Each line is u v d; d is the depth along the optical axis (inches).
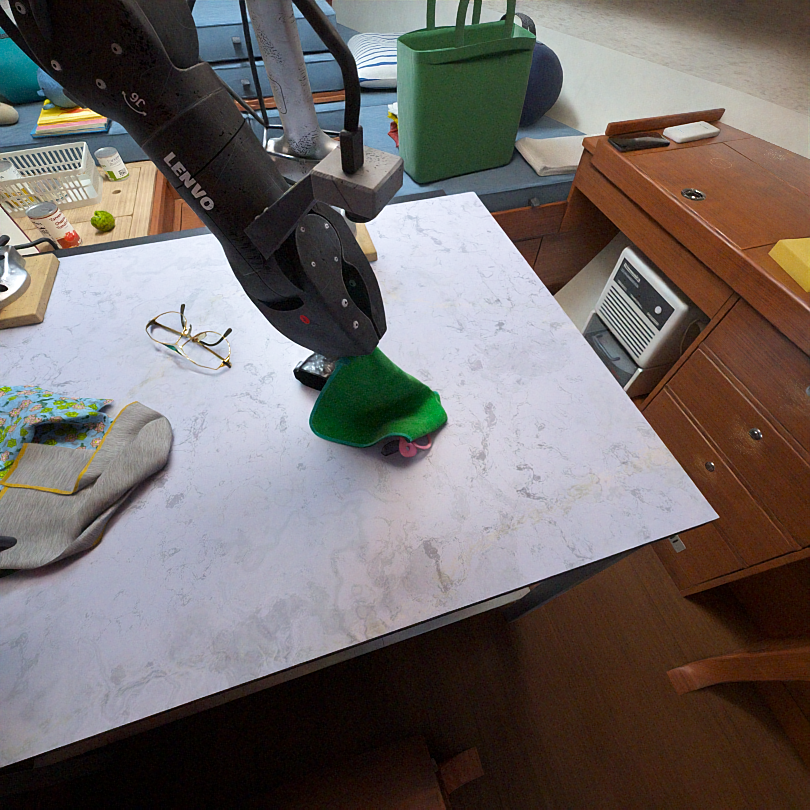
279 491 16.73
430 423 17.71
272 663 13.33
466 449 17.89
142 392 19.57
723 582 40.15
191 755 38.20
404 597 14.48
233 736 39.00
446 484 16.95
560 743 38.83
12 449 16.61
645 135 43.40
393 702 40.57
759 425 32.99
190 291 23.74
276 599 14.42
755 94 43.35
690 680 41.38
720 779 37.44
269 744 38.68
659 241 38.18
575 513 16.27
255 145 10.32
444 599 14.45
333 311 12.02
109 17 7.74
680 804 36.47
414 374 20.29
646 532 15.85
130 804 36.28
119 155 56.80
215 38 51.92
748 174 39.45
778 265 31.39
